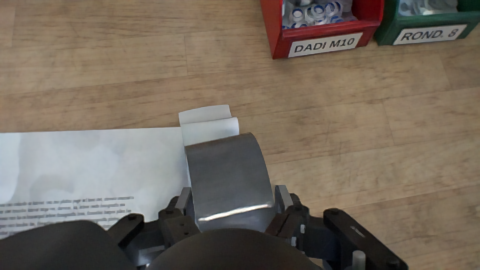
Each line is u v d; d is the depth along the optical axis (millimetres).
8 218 282
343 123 341
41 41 341
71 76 331
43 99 320
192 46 355
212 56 353
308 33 326
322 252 179
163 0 371
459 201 324
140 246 177
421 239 308
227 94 340
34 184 293
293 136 331
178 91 336
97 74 334
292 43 337
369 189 320
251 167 220
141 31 355
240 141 237
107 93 328
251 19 373
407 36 364
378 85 360
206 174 216
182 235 148
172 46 353
